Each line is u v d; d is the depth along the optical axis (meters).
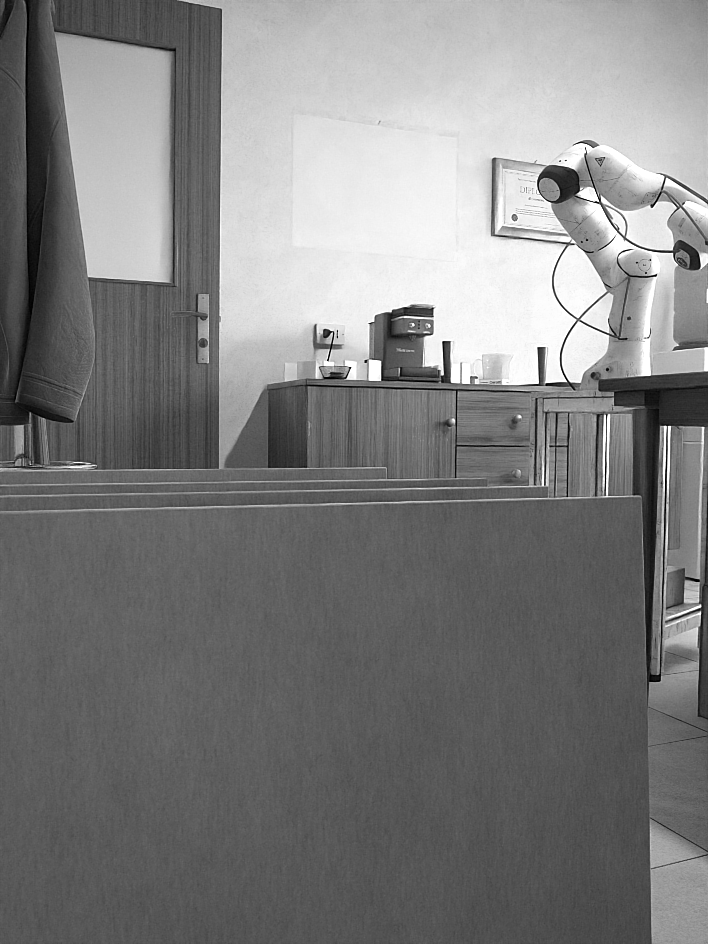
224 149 3.211
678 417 1.794
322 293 3.380
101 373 2.930
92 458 2.930
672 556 3.805
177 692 0.268
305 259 3.348
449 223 3.575
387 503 0.297
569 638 0.323
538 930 0.313
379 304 3.473
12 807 0.249
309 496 0.352
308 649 0.284
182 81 2.991
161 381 3.010
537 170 3.696
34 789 0.251
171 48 2.970
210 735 0.271
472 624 0.308
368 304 3.455
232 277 3.244
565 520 0.324
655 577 2.191
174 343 3.022
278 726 0.280
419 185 3.516
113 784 0.260
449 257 3.581
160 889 0.263
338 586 0.289
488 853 0.307
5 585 0.251
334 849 0.285
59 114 1.481
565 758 0.320
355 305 3.434
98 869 0.257
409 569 0.299
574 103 3.781
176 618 0.269
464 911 0.302
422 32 3.492
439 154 3.544
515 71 3.663
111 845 0.259
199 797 0.269
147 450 3.001
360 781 0.289
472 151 3.601
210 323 3.069
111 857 0.258
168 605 0.268
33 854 0.250
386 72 3.441
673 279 4.027
